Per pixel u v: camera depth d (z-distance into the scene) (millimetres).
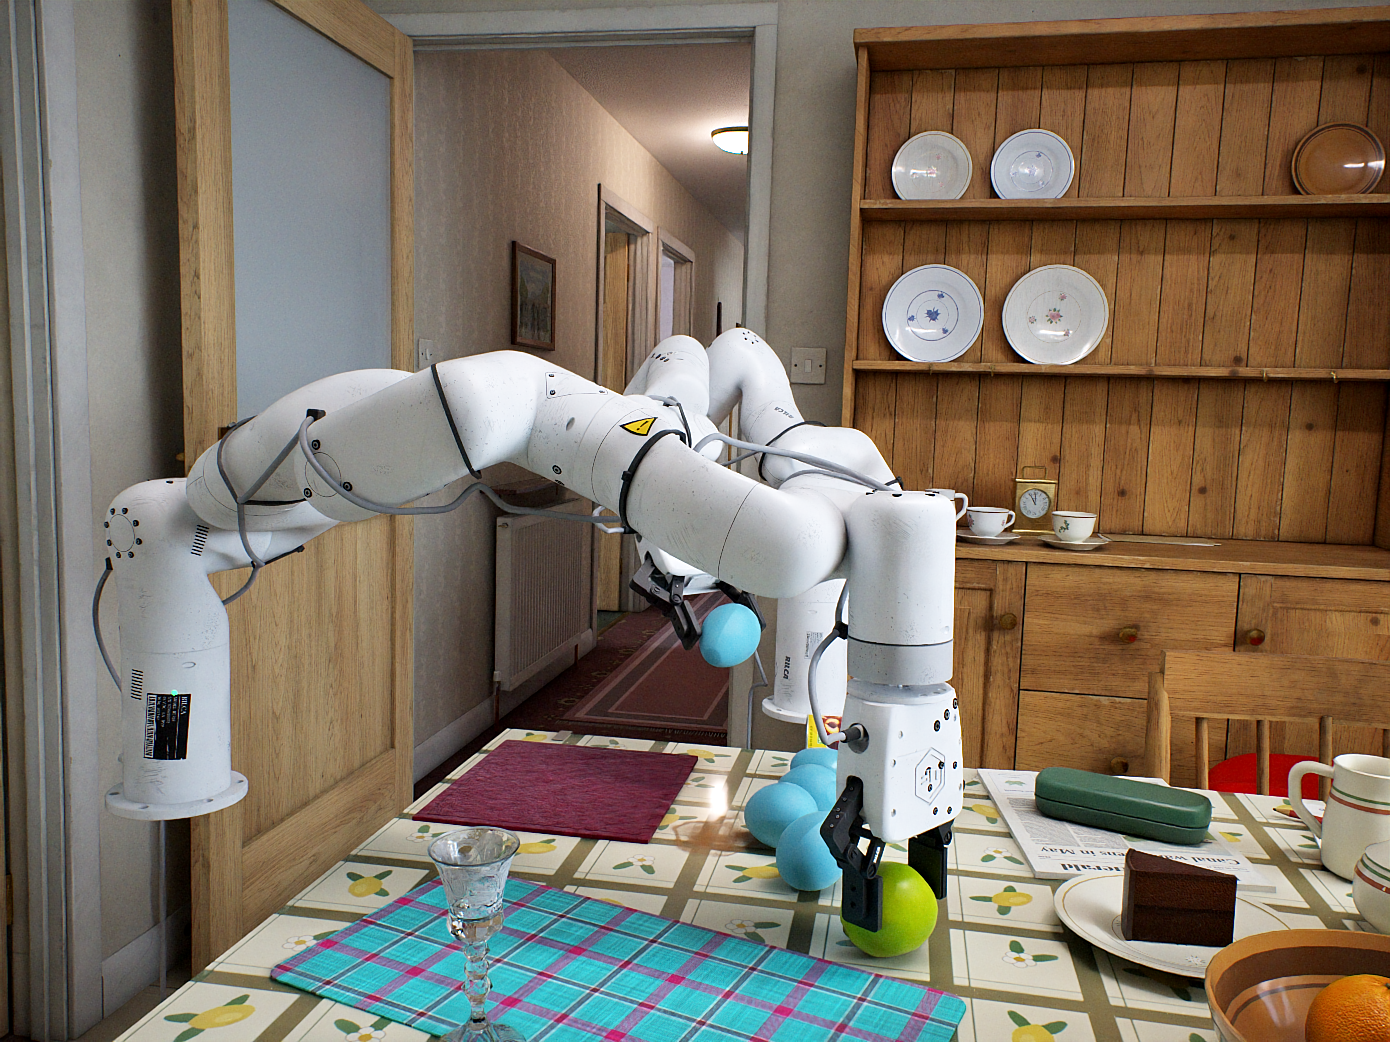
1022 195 2579
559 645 4525
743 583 780
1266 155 2496
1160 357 2577
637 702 4351
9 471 1940
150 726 1074
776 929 883
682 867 996
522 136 4076
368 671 2808
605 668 4912
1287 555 2314
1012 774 1258
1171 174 2534
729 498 773
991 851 1052
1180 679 1345
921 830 812
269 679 2371
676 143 5724
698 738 3930
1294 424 2540
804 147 2710
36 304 1898
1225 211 2430
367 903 908
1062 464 2639
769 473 1528
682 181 6698
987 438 2665
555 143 4443
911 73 2614
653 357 1527
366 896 921
